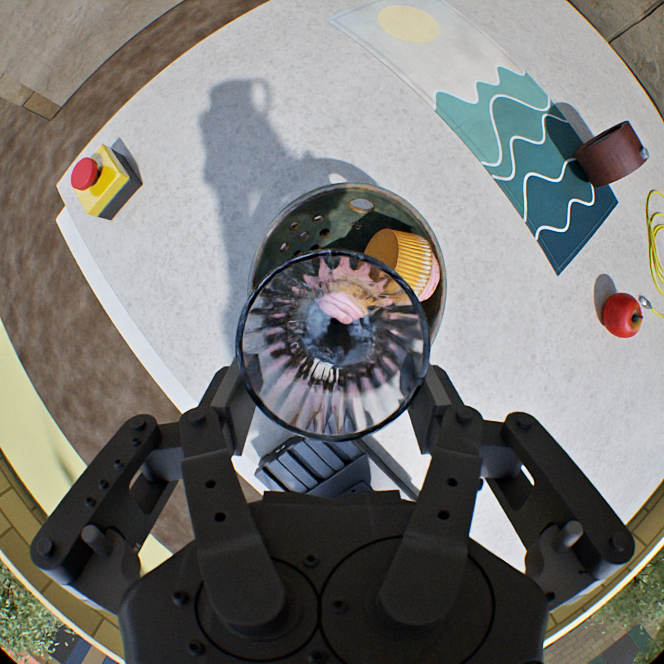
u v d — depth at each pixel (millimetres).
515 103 321
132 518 62
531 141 329
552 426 378
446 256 350
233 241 347
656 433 389
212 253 348
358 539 53
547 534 51
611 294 355
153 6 919
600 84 310
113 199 310
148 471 79
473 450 72
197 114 326
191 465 62
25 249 1195
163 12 1011
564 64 308
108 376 1278
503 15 298
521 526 66
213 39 309
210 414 86
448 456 65
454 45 311
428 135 332
